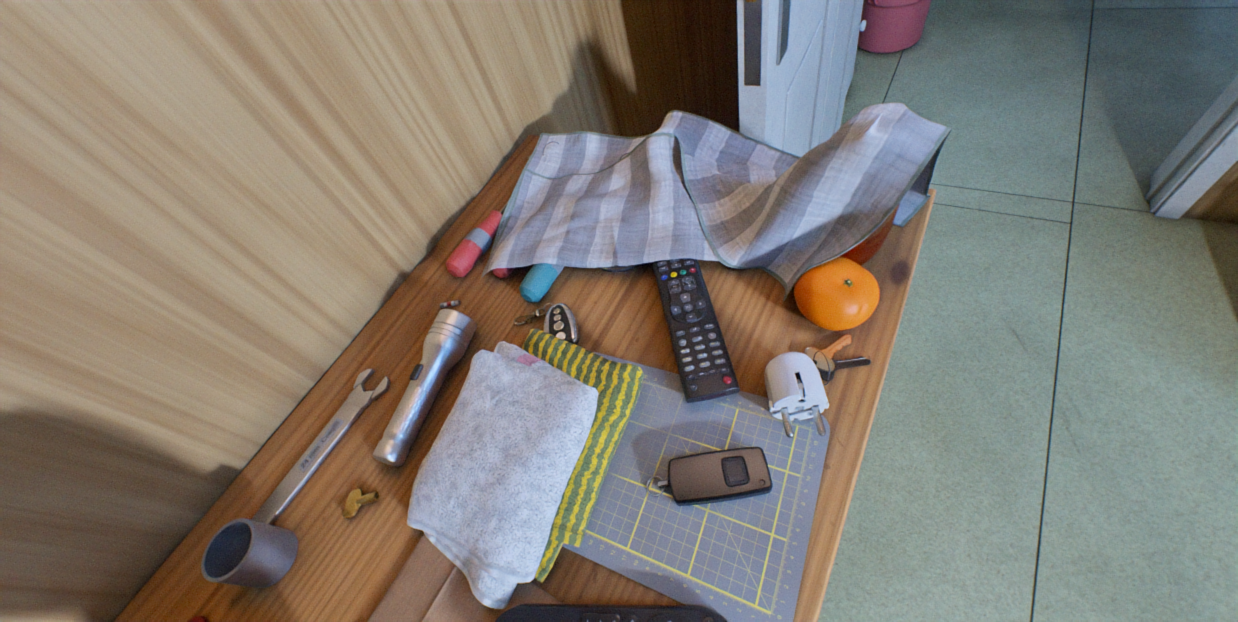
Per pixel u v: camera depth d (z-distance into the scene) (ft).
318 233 1.694
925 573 3.306
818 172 1.333
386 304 1.994
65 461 1.287
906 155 1.191
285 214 1.584
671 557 1.195
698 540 1.201
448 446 1.337
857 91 6.319
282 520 1.534
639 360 1.548
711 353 1.413
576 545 1.223
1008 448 3.607
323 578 1.392
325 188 1.672
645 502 1.284
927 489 3.584
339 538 1.451
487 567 1.179
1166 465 3.320
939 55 6.328
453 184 2.147
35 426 1.219
